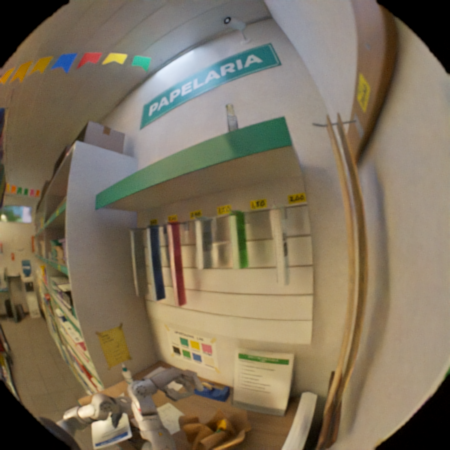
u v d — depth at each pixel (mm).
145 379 314
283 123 321
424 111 63
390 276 208
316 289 516
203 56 790
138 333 812
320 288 510
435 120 52
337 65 223
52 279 968
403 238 165
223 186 612
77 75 750
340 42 148
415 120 84
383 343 183
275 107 595
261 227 595
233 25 524
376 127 186
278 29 564
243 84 661
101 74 857
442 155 60
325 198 516
